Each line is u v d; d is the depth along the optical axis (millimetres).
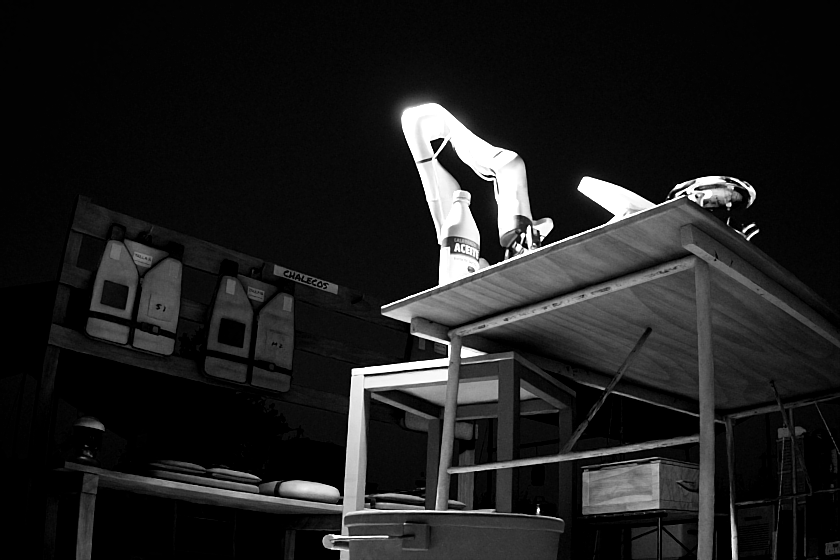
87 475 2008
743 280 1273
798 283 1373
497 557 810
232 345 2977
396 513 828
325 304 3423
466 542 807
